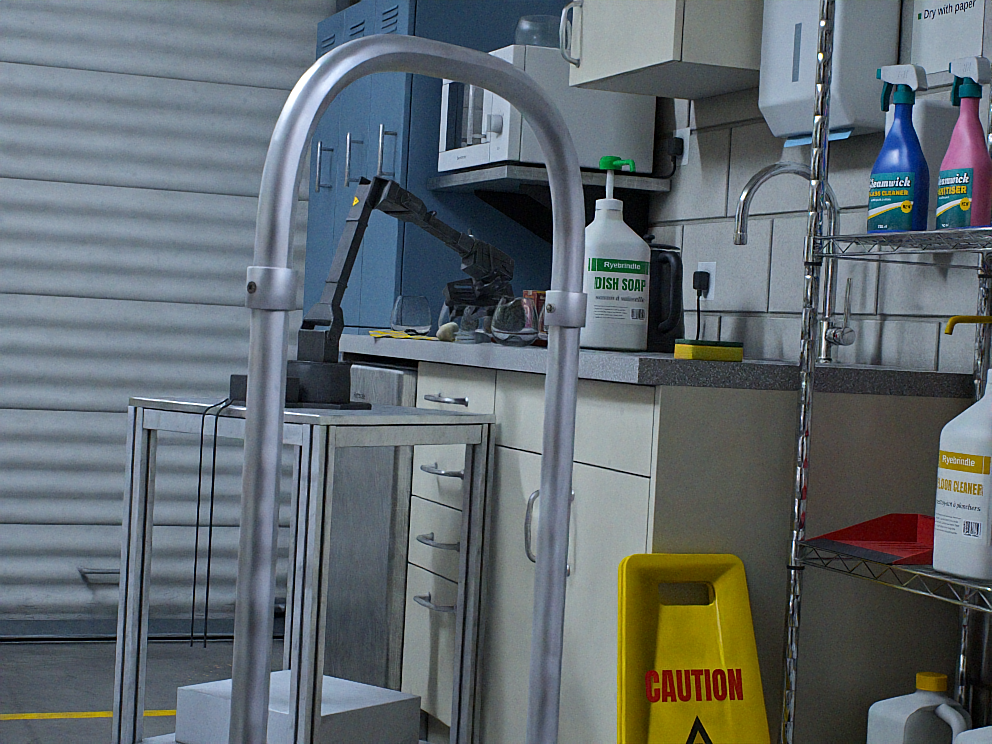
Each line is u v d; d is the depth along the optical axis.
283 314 1.501
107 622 5.245
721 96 3.987
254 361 1.499
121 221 5.257
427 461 3.866
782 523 2.952
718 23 3.567
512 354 3.338
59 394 5.202
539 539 1.796
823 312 3.380
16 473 5.160
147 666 4.923
